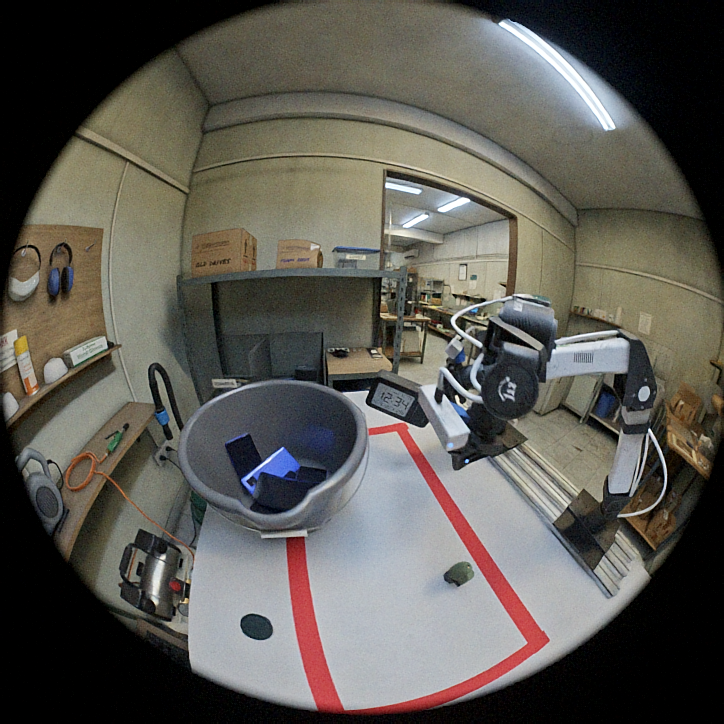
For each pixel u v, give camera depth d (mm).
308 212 1149
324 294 1370
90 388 318
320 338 1468
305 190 1083
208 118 529
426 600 169
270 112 683
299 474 424
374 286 1427
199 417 310
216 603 99
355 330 1506
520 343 209
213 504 162
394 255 9124
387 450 584
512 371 155
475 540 280
